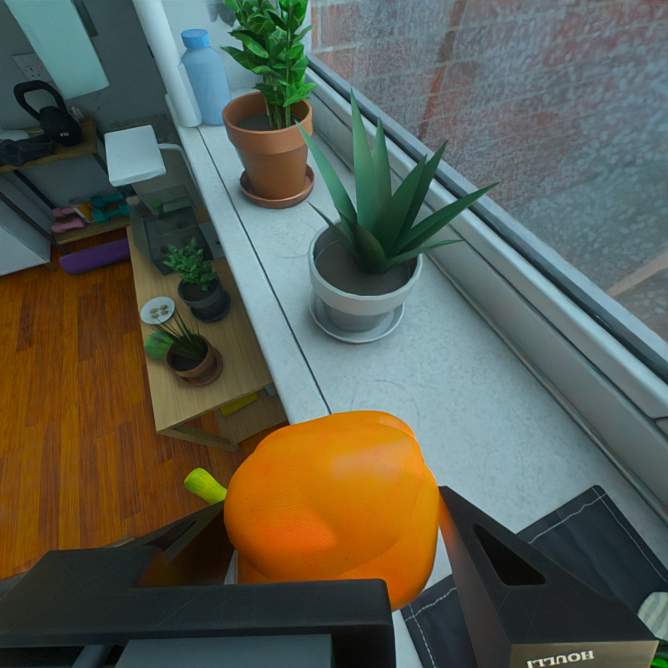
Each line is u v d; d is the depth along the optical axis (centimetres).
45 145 109.8
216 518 9.4
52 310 134.5
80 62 46.5
